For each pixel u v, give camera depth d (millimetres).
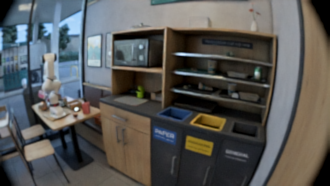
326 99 193
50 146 1382
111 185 1535
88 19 2362
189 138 1104
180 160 1188
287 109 531
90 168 1762
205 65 1492
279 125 621
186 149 1137
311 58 292
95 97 2489
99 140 2035
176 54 1322
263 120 1031
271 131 785
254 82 1041
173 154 1212
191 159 1131
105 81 2367
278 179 383
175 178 1259
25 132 1513
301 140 302
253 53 1216
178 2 1498
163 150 1258
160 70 1327
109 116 1547
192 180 1167
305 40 332
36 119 1927
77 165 1750
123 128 1466
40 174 1381
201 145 1062
